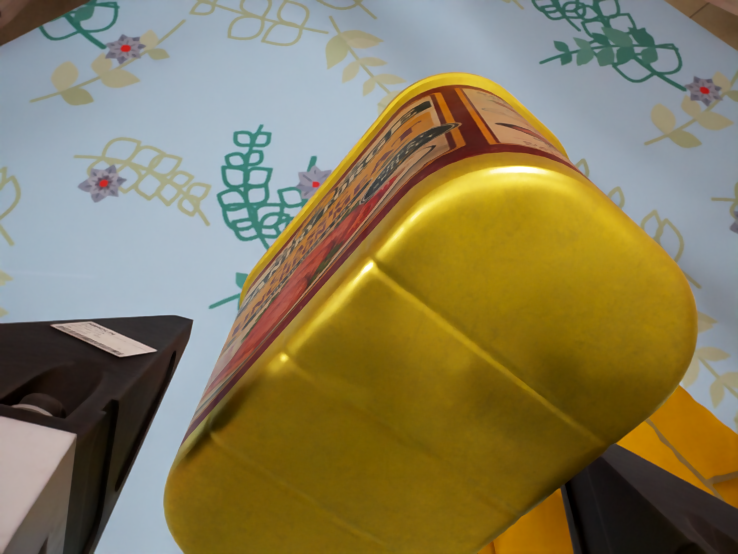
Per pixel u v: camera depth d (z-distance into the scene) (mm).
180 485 109
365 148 158
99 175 414
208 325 373
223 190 414
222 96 448
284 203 413
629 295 93
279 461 107
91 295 377
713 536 99
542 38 490
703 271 408
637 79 477
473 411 102
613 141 450
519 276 92
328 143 435
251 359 111
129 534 323
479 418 103
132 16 476
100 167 417
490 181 86
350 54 472
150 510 328
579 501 125
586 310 94
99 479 88
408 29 486
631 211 425
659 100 469
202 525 113
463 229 89
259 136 435
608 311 94
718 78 482
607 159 443
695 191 435
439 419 103
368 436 104
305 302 104
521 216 88
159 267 388
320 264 113
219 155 426
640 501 105
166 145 427
